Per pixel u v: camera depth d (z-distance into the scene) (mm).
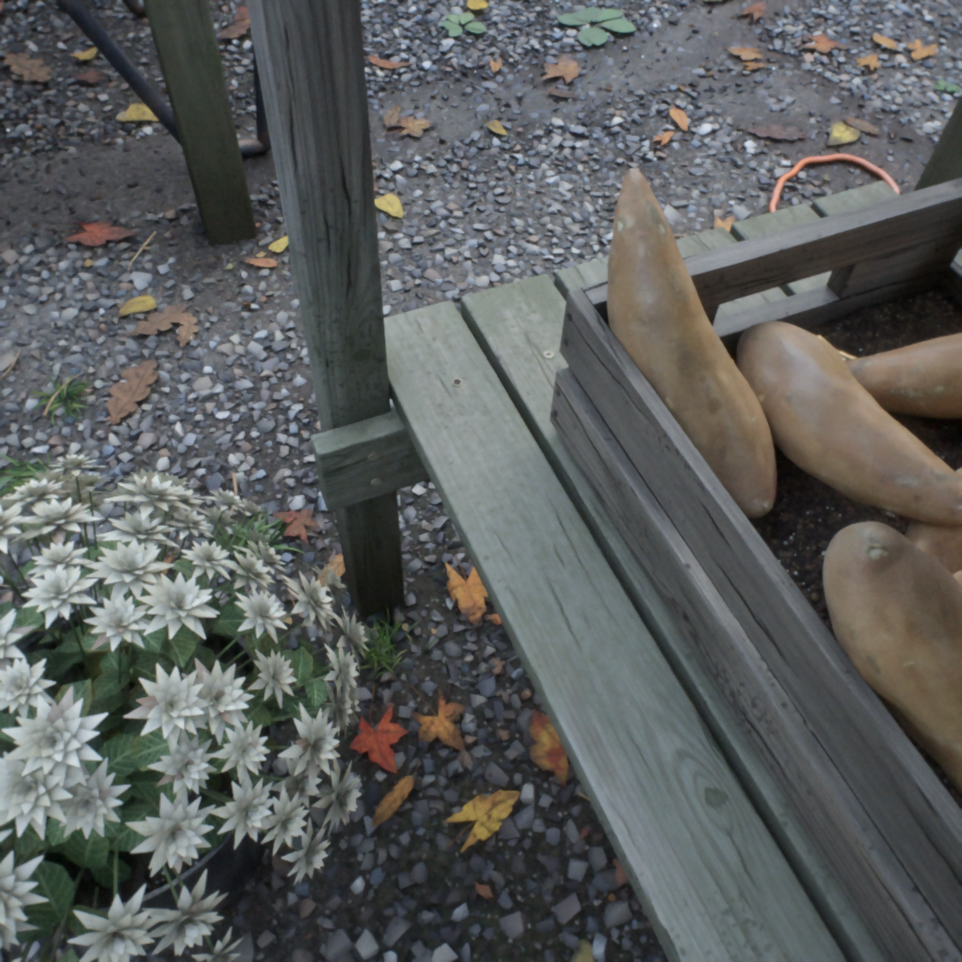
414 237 1184
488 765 782
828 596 367
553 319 671
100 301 1101
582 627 522
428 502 944
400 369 638
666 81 1424
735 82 1426
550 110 1369
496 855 737
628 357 483
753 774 475
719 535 436
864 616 355
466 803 763
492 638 850
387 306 1109
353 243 518
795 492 528
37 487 522
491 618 855
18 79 1369
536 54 1460
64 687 538
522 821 751
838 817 415
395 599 853
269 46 417
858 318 615
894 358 545
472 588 873
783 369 516
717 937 429
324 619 571
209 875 605
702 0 1557
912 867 374
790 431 502
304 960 690
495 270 1160
